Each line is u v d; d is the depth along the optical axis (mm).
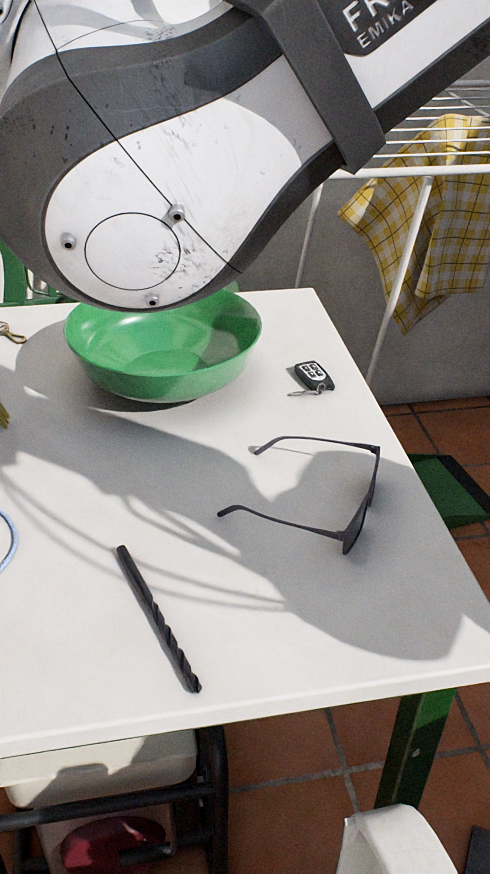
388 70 229
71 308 1089
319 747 1321
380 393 2147
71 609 649
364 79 229
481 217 1410
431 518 751
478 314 2043
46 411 883
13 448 826
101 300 267
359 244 1851
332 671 605
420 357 2095
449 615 653
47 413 880
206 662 609
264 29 214
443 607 660
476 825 1219
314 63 214
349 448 839
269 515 749
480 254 1461
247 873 1153
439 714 702
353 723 1360
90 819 1014
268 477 796
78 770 933
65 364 967
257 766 1291
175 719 575
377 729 1352
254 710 588
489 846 1181
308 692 590
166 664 607
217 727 955
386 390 2144
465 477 1917
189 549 710
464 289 1492
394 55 226
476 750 1325
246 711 586
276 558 703
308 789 1261
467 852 1183
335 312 1956
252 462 816
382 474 804
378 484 791
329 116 228
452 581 685
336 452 833
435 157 1333
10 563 690
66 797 960
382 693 607
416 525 743
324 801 1245
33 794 942
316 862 1168
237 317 970
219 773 936
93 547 709
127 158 227
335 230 1817
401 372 2115
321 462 818
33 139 229
